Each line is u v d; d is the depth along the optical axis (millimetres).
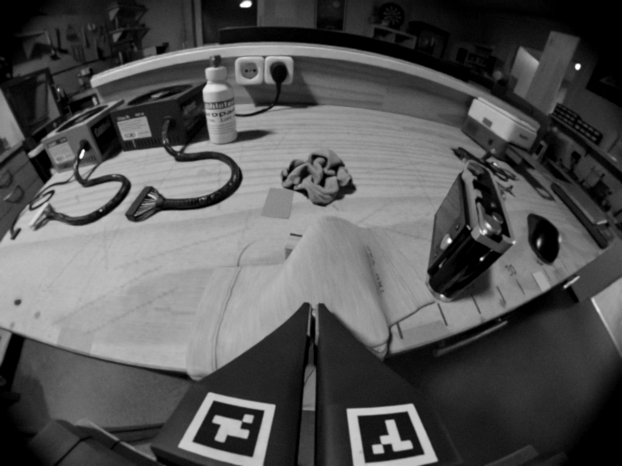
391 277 178
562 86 2197
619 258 598
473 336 220
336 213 234
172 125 292
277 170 282
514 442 477
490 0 1214
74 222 185
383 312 144
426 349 892
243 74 410
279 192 251
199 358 121
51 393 464
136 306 144
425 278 185
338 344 76
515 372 743
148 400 630
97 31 1116
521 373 730
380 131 423
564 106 1027
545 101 607
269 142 339
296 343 76
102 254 171
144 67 345
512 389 680
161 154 306
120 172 270
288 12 2186
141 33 1849
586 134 879
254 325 127
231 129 319
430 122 556
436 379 786
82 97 1060
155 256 178
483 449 503
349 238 160
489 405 652
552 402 552
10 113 419
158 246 186
